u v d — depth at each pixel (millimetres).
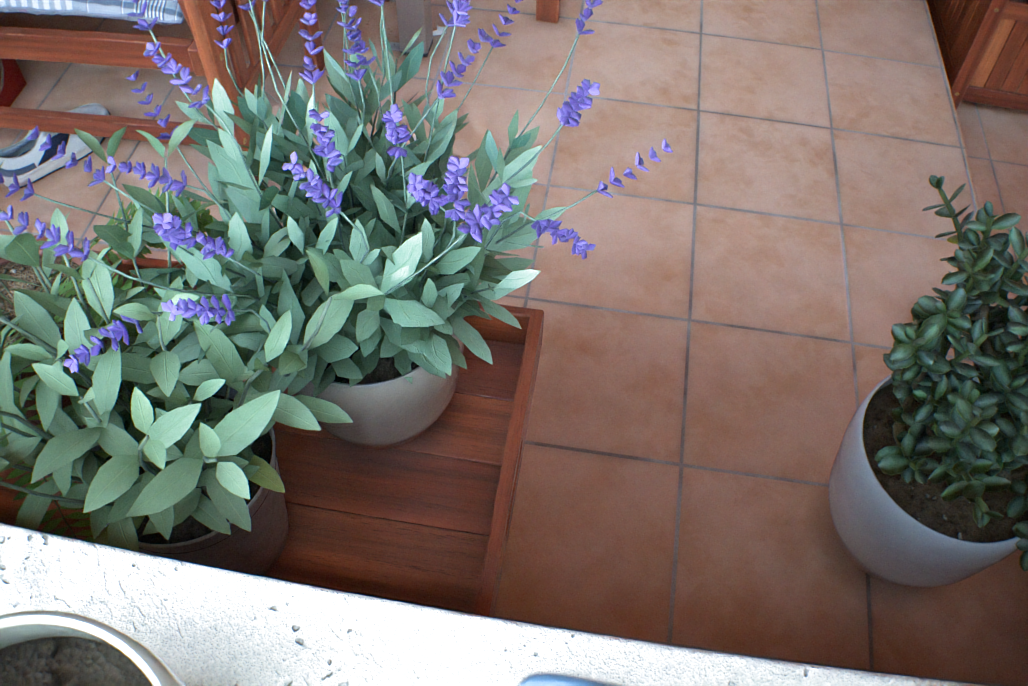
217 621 416
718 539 1433
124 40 1562
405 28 2114
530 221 600
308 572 753
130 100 2086
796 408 1581
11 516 778
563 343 1664
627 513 1461
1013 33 2207
